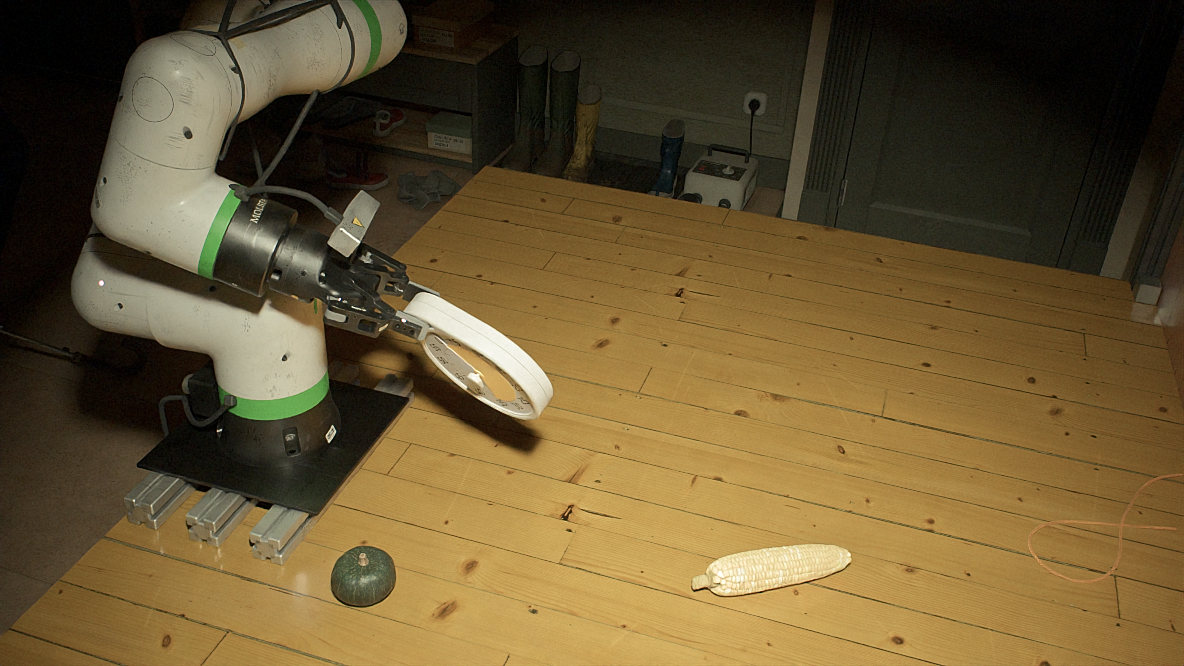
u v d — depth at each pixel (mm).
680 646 1209
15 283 3286
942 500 1444
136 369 2912
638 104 4174
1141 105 3108
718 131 4128
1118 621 1275
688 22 3959
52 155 4071
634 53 4085
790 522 1392
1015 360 1745
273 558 1278
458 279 1872
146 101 1030
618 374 1654
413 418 1535
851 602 1279
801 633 1234
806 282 1927
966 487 1469
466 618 1228
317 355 1337
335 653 1176
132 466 2607
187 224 1092
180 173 1074
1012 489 1470
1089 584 1325
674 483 1445
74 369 2929
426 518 1363
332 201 3866
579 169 4065
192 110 1039
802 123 3487
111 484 2550
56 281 3308
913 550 1359
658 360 1692
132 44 4457
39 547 2366
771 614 1257
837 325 1808
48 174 3933
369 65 1385
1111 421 1616
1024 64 3185
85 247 1322
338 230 1088
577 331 1751
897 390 1656
